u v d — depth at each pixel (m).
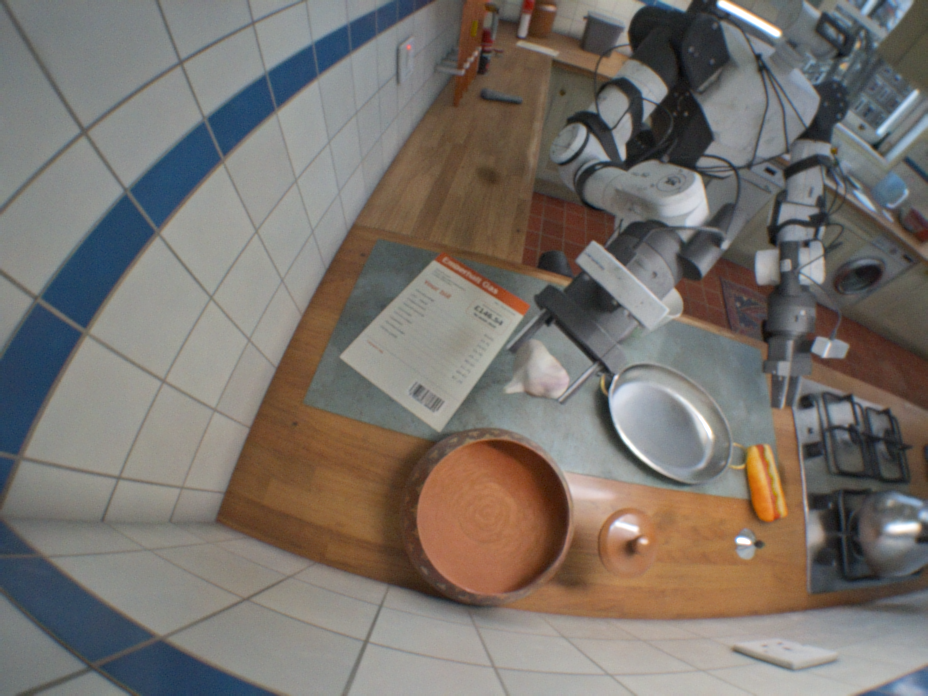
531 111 1.033
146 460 0.271
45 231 0.140
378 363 0.551
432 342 0.580
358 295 0.606
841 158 1.614
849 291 1.952
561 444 0.526
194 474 0.353
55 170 0.134
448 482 0.469
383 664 0.186
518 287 0.659
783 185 1.543
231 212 0.329
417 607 0.337
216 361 0.368
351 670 0.166
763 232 1.866
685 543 0.469
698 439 0.554
